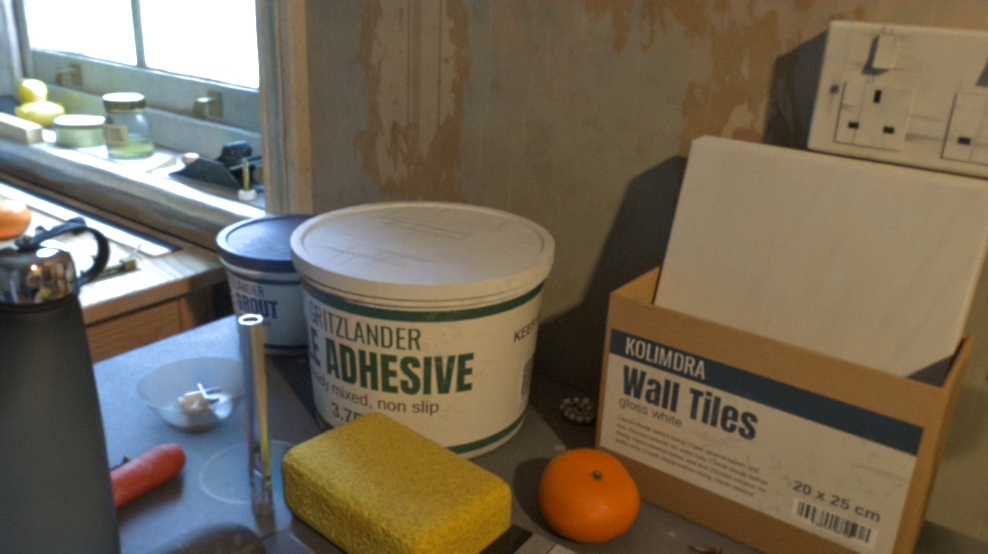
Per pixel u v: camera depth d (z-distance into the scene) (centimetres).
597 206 73.8
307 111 93.6
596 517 53.8
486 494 52.4
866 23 54.0
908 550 52.9
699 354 54.7
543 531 57.0
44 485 42.6
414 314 58.1
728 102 64.2
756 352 52.2
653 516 59.0
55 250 42.3
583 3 69.5
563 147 74.4
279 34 90.5
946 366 51.8
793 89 61.0
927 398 46.6
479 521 51.5
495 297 59.1
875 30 53.5
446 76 80.4
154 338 102.0
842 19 57.7
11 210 107.1
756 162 58.6
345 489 52.3
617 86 69.6
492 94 77.6
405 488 52.4
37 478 42.3
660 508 59.9
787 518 53.9
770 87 61.9
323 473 53.8
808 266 56.6
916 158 54.0
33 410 41.7
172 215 114.2
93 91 145.4
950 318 51.7
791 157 57.2
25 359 41.7
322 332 62.2
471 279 58.0
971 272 51.0
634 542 56.3
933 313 52.2
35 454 41.9
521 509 59.2
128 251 105.9
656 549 55.7
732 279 59.6
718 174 60.1
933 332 52.2
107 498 46.5
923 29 52.0
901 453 48.3
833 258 55.6
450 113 81.3
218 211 103.1
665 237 70.5
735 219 59.4
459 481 53.4
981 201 50.7
